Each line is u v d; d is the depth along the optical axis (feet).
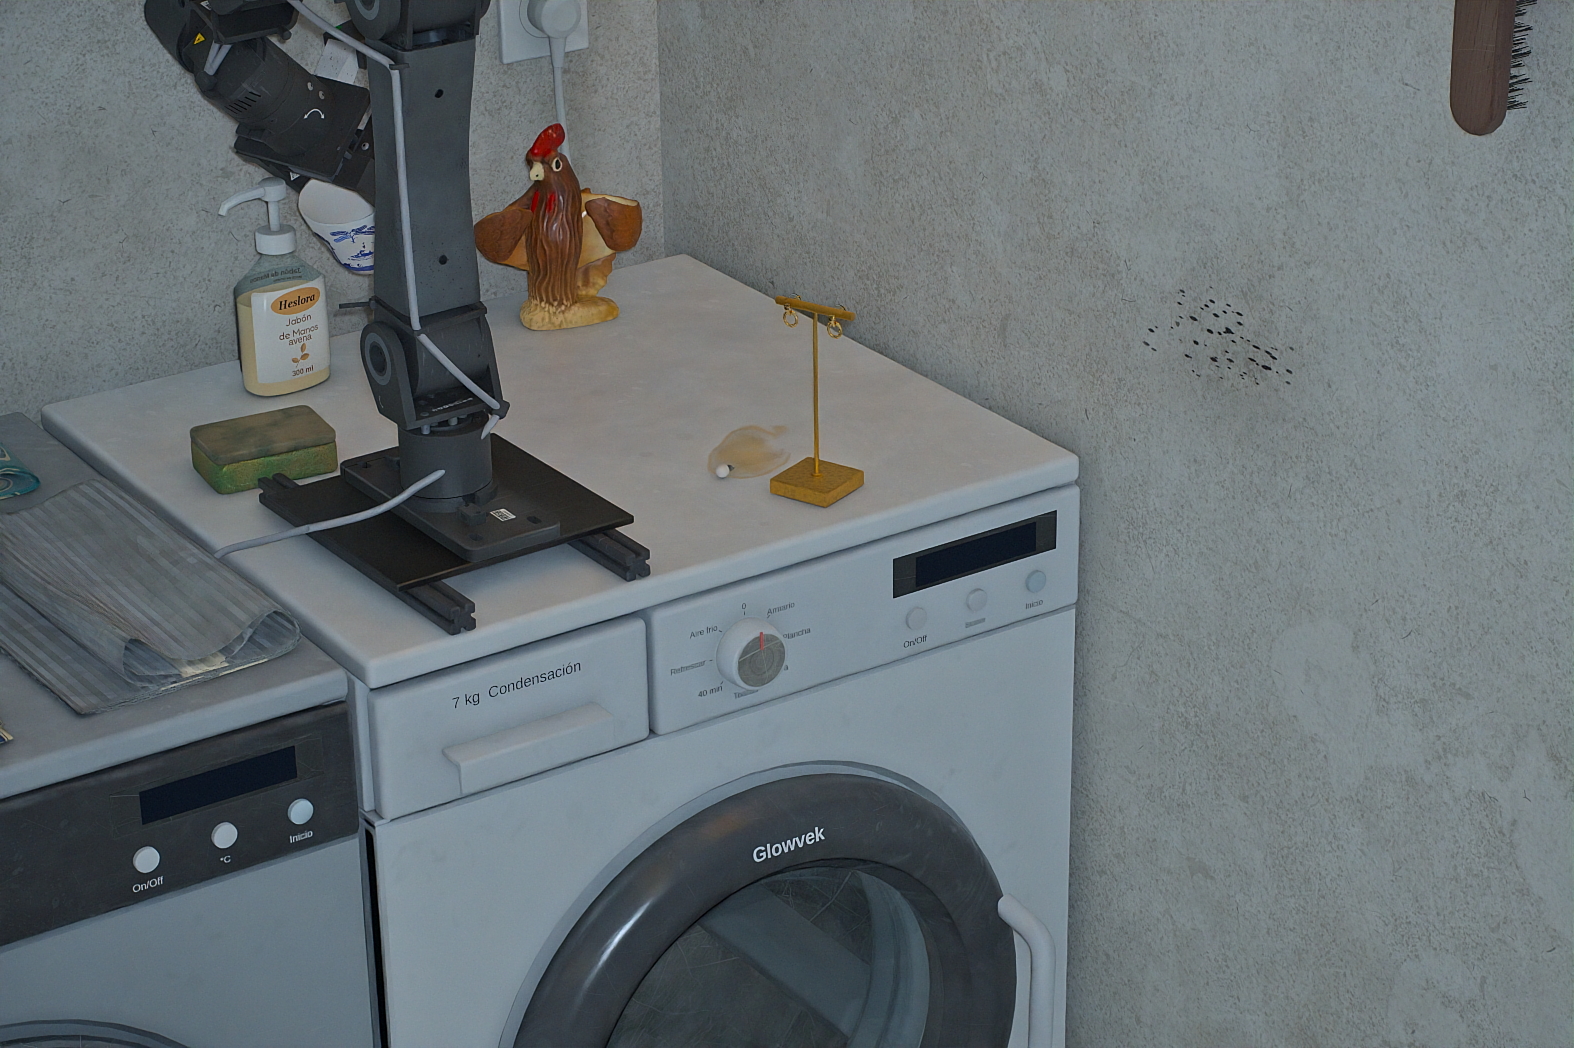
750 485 8.320
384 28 7.417
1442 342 7.363
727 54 9.497
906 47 8.769
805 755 8.293
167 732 7.251
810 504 8.213
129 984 7.419
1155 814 8.668
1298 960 8.317
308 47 9.177
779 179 9.429
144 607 7.592
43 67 8.773
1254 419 7.958
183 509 8.239
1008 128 8.486
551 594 7.781
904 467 8.406
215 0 8.173
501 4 9.433
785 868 8.203
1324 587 7.893
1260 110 7.677
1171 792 8.588
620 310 9.411
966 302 8.820
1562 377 7.086
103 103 8.900
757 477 8.363
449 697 7.624
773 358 9.072
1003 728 8.636
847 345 9.150
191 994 7.519
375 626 7.644
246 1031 7.636
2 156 8.792
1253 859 8.370
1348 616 7.846
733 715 8.130
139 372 9.221
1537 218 7.035
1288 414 7.851
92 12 8.798
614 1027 8.077
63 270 8.995
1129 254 8.202
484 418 7.943
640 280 9.622
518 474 8.183
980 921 8.597
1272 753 8.206
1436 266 7.321
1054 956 8.584
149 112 8.981
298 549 8.021
